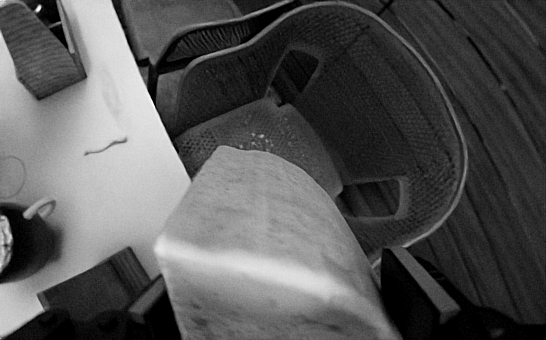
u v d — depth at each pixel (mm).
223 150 144
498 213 486
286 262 53
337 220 101
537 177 373
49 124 292
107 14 398
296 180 118
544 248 370
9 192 238
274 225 67
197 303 53
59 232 243
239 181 98
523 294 427
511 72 379
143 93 354
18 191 243
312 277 51
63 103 310
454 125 403
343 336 50
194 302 53
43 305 71
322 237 72
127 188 293
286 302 51
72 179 274
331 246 69
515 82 377
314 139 709
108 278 182
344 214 1121
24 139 271
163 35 721
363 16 483
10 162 253
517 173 420
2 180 240
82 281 123
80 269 233
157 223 286
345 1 737
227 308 52
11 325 175
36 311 193
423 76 443
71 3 387
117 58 366
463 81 499
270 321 52
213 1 853
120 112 331
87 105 320
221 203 78
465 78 491
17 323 178
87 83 334
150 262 263
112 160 301
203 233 60
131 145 317
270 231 64
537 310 388
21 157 261
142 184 301
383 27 466
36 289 204
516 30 338
